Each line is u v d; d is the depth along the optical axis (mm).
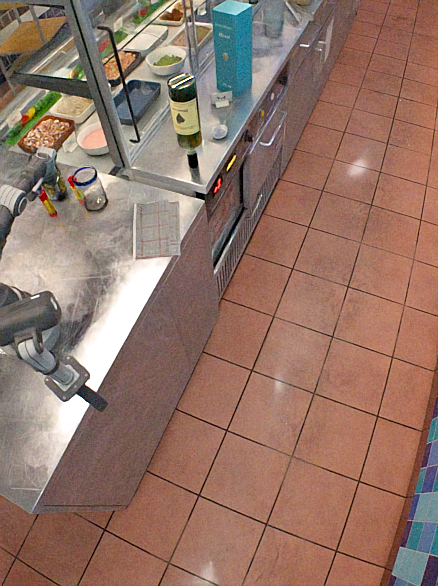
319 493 1560
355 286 2034
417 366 1799
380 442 1643
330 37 2358
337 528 1485
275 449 1665
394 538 1438
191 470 1642
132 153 1233
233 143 1269
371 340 1882
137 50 1756
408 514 1414
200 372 1860
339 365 1832
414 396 1730
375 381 1781
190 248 1221
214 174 1202
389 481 1559
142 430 1357
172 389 1550
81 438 924
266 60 1503
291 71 1704
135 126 1126
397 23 3439
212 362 1881
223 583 1409
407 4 3672
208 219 1350
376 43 3238
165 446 1699
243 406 1768
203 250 1347
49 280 1093
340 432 1680
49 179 1008
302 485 1582
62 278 1094
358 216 2259
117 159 1223
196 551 1477
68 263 1118
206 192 1192
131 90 1563
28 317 519
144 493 1603
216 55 1293
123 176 1378
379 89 2873
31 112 1560
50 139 1445
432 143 2544
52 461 848
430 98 2802
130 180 1293
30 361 519
